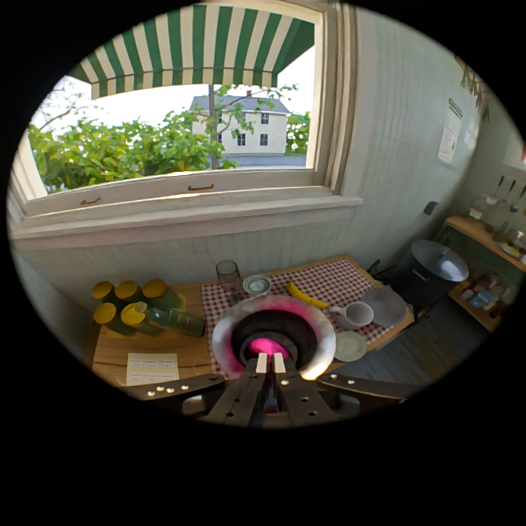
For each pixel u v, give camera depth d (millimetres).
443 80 335
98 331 414
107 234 324
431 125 466
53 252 278
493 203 731
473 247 657
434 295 432
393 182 574
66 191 273
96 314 211
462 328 579
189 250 458
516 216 537
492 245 513
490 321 408
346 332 274
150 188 364
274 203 428
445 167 684
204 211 369
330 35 229
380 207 634
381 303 422
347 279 554
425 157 563
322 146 447
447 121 481
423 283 461
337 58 284
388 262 1126
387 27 179
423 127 460
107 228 292
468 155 756
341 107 369
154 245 410
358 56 249
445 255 490
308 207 444
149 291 324
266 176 453
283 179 474
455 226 780
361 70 270
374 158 473
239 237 487
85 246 311
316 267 622
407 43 220
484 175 789
